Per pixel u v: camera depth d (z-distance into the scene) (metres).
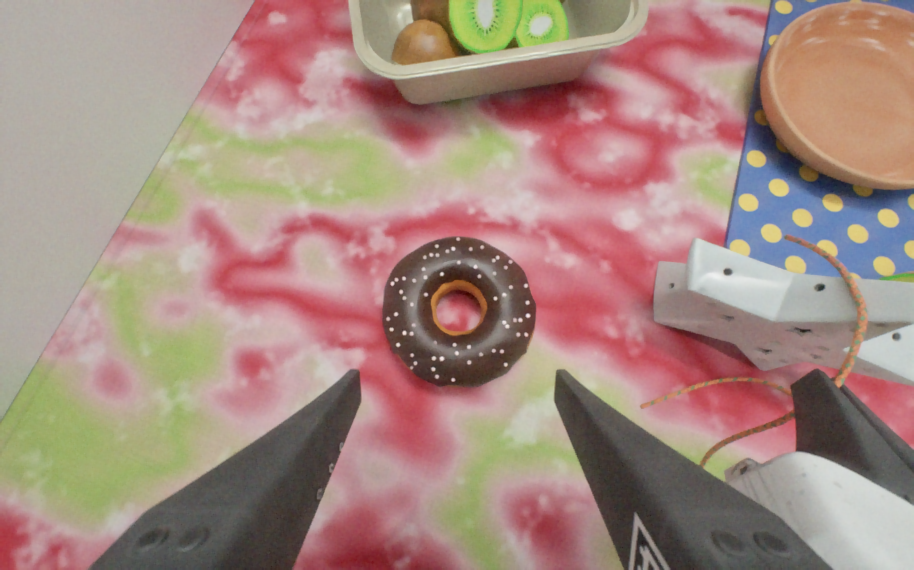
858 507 0.076
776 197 0.275
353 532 0.233
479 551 0.228
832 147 0.274
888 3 0.314
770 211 0.272
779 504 0.084
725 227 0.274
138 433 0.251
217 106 0.312
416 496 0.237
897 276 0.232
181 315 0.270
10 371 0.250
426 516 0.234
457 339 0.225
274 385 0.256
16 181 0.221
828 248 0.264
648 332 0.258
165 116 0.294
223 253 0.280
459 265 0.230
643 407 0.243
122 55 0.252
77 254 0.266
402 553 0.229
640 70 0.310
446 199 0.286
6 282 0.232
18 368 0.254
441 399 0.251
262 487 0.069
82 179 0.254
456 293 0.268
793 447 0.238
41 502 0.242
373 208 0.286
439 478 0.239
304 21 0.332
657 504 0.066
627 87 0.306
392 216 0.284
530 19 0.277
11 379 0.252
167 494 0.241
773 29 0.311
